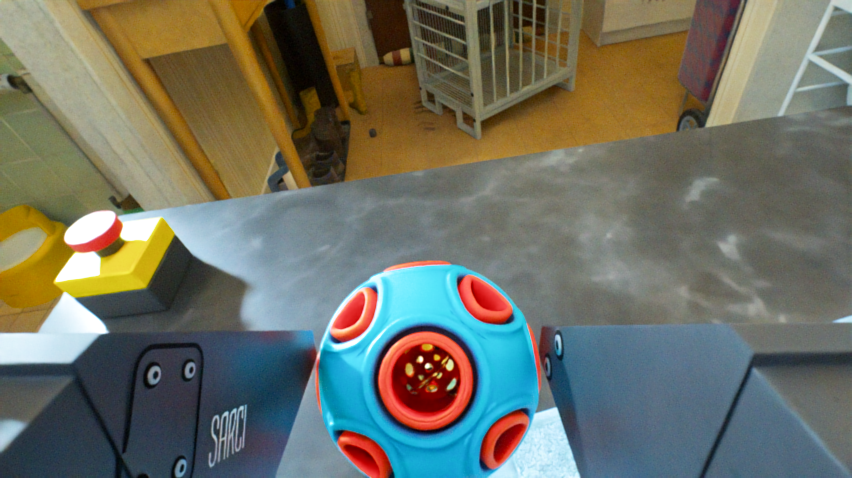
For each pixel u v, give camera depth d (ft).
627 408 0.253
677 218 1.224
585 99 6.137
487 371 0.386
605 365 0.284
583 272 1.142
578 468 0.342
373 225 1.396
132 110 3.239
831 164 1.281
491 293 0.459
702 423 0.182
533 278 1.152
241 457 0.284
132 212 3.973
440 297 0.416
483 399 0.381
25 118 4.375
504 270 1.186
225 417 0.263
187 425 0.223
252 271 1.331
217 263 1.380
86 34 2.912
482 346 0.395
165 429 0.205
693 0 6.735
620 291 1.084
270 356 0.336
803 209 1.179
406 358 0.525
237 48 3.185
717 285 1.055
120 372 0.176
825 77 3.688
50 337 0.164
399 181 1.539
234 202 1.600
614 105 5.920
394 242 1.327
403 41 7.797
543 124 5.855
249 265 1.352
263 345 0.323
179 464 0.212
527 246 1.234
